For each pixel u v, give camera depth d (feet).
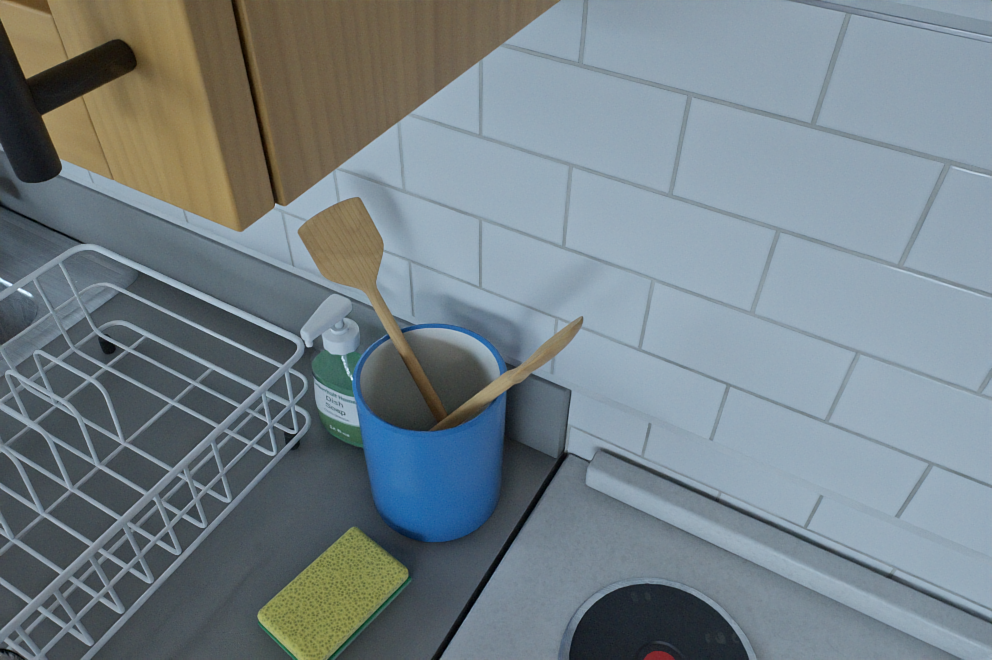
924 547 2.051
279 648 2.090
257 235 2.689
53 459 2.516
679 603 2.167
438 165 2.072
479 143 1.957
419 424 2.522
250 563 2.266
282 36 0.799
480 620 2.149
